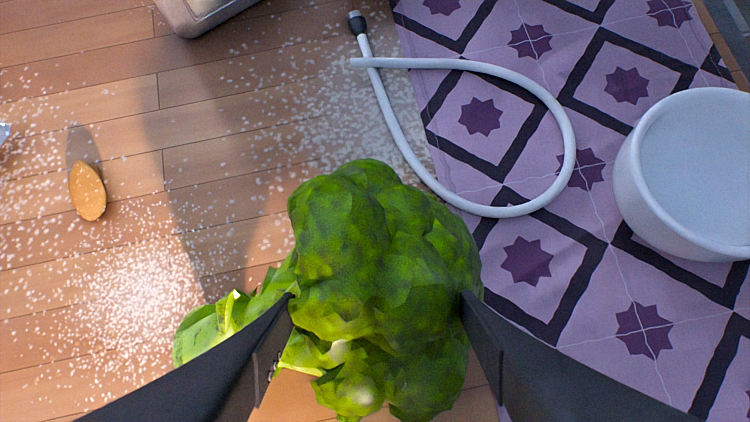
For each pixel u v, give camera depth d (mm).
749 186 292
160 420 97
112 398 298
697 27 362
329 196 182
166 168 349
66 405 298
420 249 187
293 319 178
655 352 288
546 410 101
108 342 309
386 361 191
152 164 350
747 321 291
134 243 331
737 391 279
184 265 324
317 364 190
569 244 313
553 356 125
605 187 323
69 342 311
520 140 339
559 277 306
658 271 303
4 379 305
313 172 341
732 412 276
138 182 346
